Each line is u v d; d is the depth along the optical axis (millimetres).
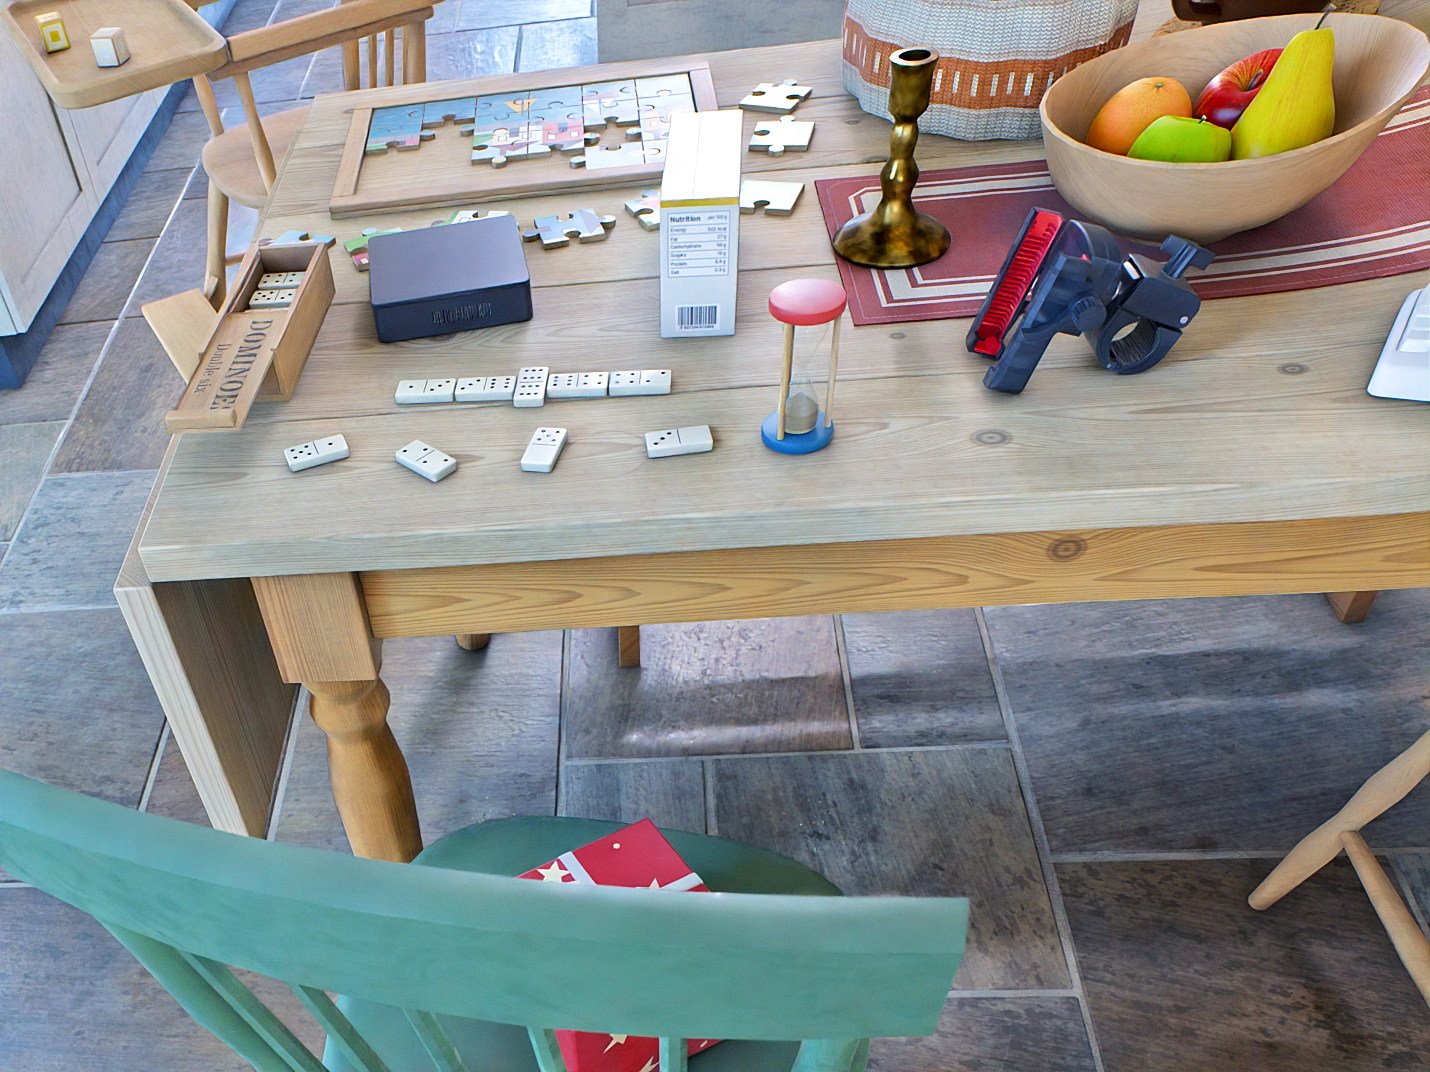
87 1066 1599
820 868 1658
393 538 927
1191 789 1667
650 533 910
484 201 1248
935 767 1743
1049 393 938
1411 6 1224
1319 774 1658
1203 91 1039
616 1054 926
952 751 1757
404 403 1031
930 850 1655
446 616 1055
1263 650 1808
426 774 1852
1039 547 967
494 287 1064
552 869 971
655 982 485
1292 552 954
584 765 1825
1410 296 932
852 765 1763
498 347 1070
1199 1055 1430
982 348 968
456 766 1854
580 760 1837
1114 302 907
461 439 990
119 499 2397
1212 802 1650
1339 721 1710
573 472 945
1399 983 1455
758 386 990
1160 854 1612
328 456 987
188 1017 1628
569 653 1982
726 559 994
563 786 1809
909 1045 1481
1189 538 951
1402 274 976
